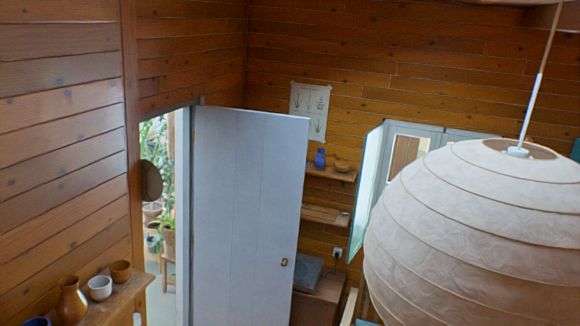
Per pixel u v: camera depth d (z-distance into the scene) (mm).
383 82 2963
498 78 2730
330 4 2915
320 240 3508
